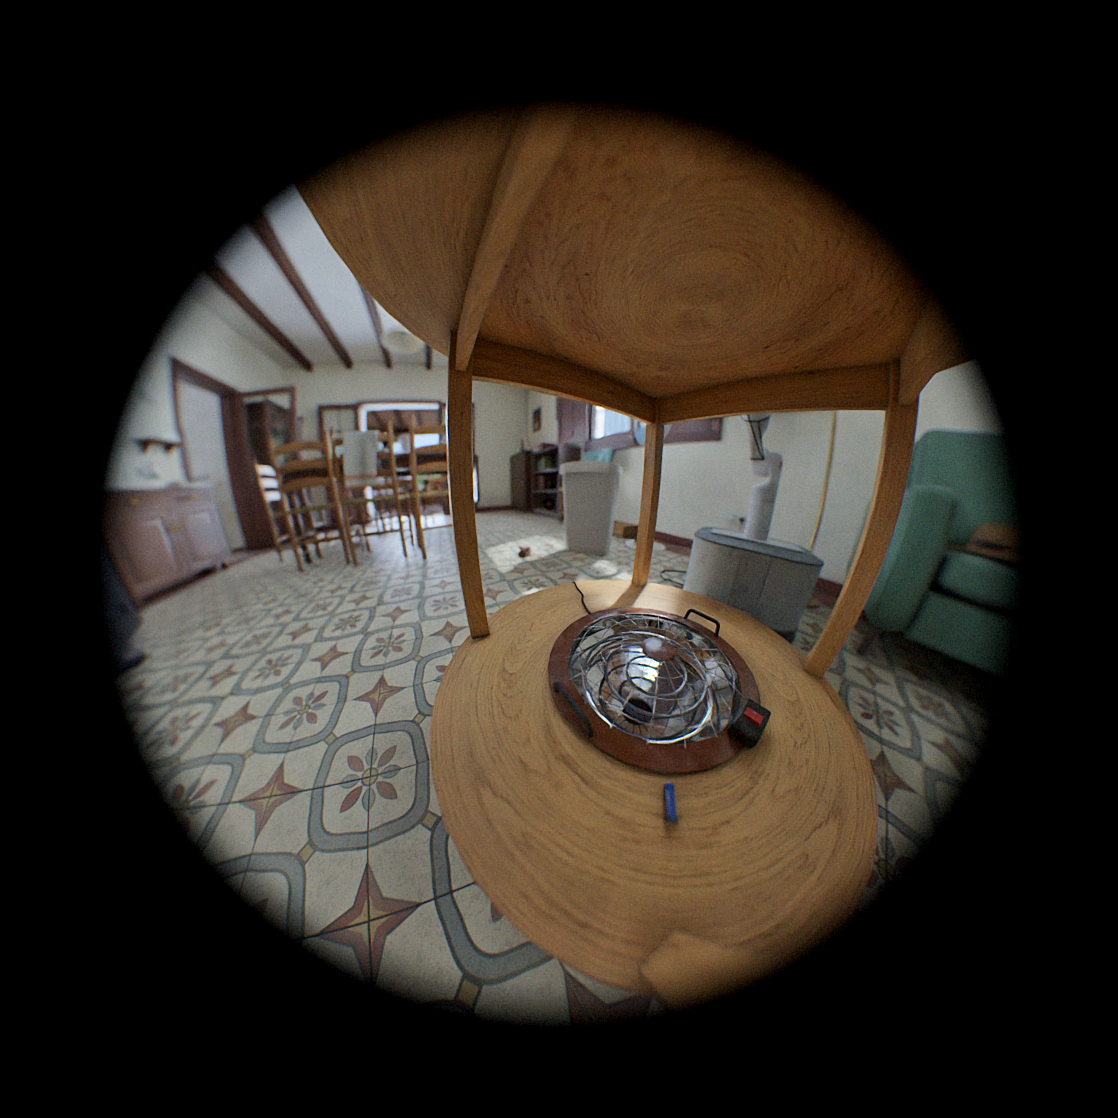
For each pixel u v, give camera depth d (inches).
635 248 4.41
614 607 22.63
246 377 39.33
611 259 5.09
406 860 5.17
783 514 40.33
